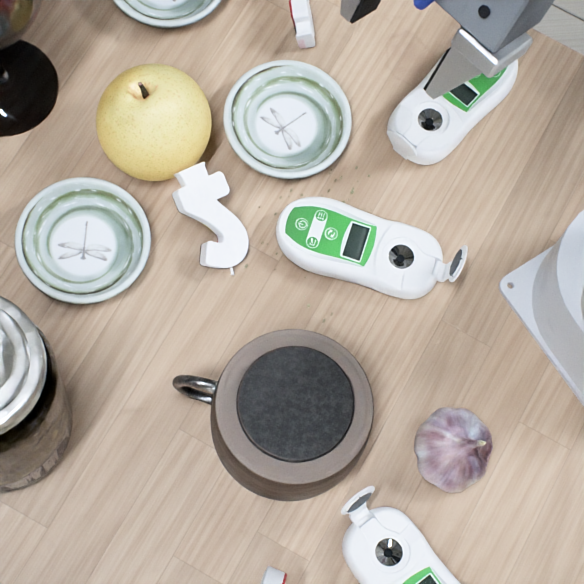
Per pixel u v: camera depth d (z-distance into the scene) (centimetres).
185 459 95.8
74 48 104.7
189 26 106.1
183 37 105.8
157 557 93.6
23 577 92.5
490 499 96.7
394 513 93.4
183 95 95.9
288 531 94.8
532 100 106.5
